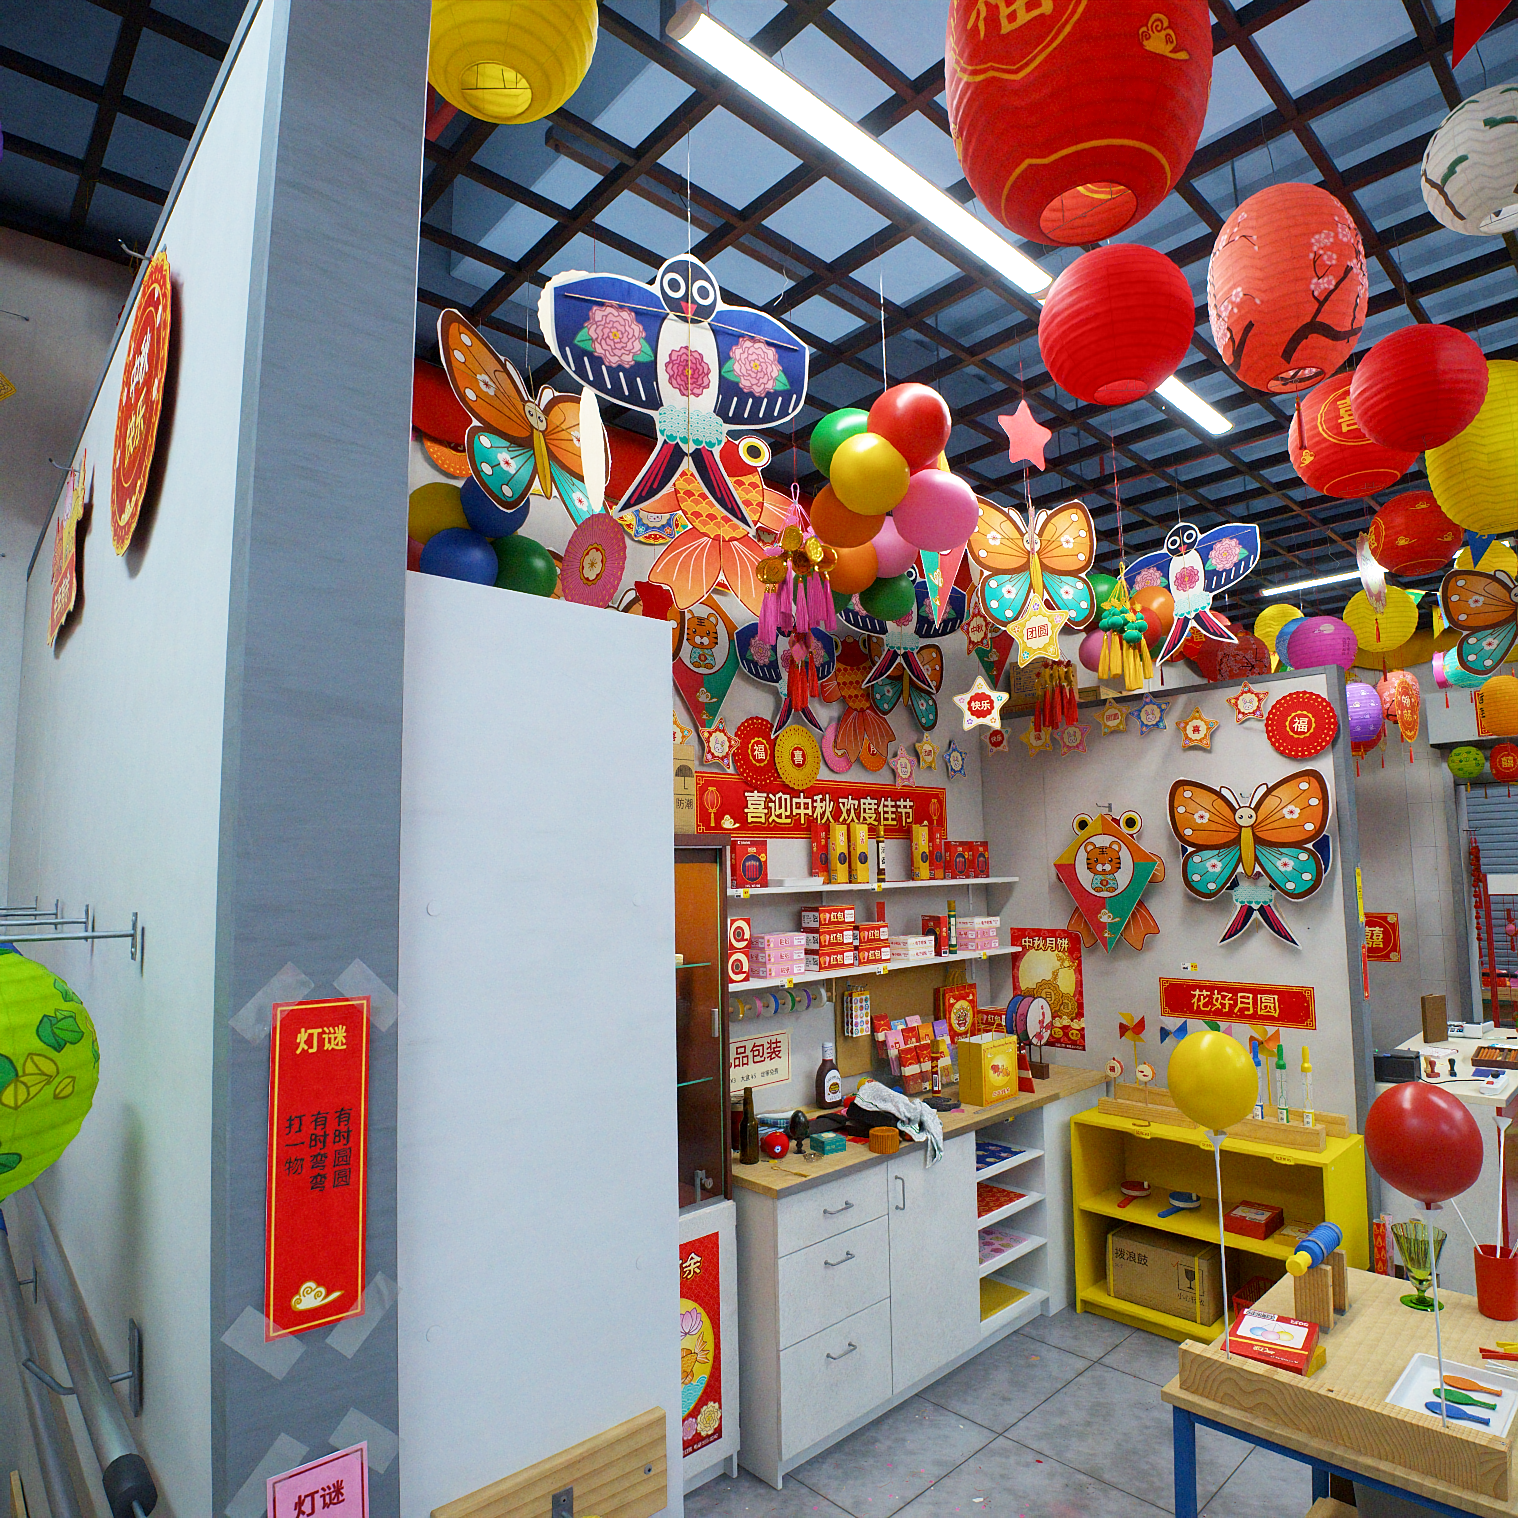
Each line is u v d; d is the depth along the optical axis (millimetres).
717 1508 2520
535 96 1152
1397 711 4995
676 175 2078
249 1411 532
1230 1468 2606
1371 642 4095
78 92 1738
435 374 2757
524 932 728
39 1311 1279
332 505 617
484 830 714
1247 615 6039
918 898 4179
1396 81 2941
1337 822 3426
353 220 642
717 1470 2665
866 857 3700
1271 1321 1788
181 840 678
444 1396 650
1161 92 1097
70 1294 802
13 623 2064
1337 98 1823
